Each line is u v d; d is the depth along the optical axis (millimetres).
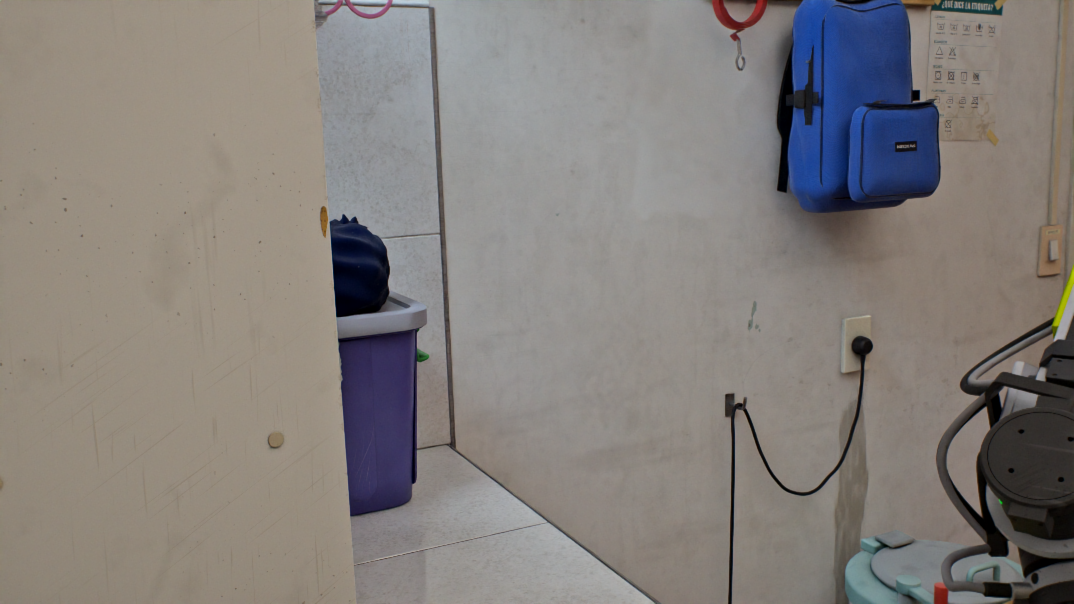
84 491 572
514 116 1607
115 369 570
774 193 1864
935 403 2140
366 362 1291
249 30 576
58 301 552
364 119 1499
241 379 603
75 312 557
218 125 576
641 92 1705
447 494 1402
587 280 1711
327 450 634
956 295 2121
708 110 1772
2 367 544
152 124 560
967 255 2118
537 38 1605
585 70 1652
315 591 644
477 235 1608
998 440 542
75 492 570
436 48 1533
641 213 1740
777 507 1980
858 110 1676
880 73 1741
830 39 1702
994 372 2210
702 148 1778
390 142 1522
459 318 1615
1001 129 2110
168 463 591
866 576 1831
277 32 583
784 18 1817
